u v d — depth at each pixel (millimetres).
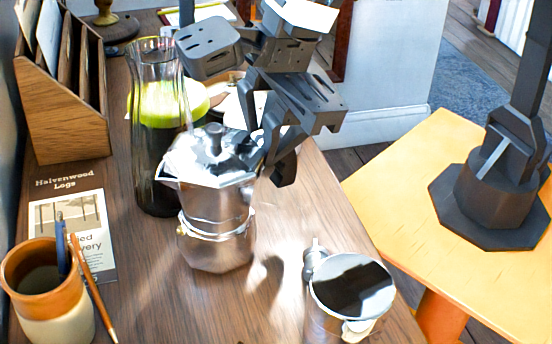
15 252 455
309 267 552
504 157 758
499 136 757
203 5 1132
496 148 769
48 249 472
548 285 703
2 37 742
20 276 467
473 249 760
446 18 3243
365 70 1931
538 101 684
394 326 524
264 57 447
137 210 649
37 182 682
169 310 535
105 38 987
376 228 793
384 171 900
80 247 587
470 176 781
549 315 660
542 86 667
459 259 745
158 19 1099
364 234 627
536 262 738
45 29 691
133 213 644
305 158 738
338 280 474
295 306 544
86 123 688
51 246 471
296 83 465
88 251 591
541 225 788
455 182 837
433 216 815
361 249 608
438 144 967
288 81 461
